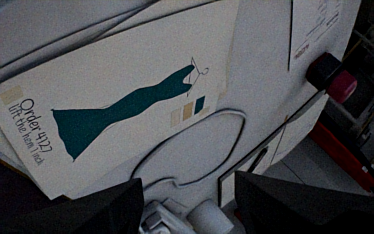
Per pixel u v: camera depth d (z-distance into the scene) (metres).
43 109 0.170
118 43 0.173
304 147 3.136
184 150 0.352
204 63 0.243
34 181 0.215
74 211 0.061
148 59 0.200
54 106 0.175
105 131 0.225
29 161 0.190
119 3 0.161
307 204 0.052
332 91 0.420
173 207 0.480
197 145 0.366
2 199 0.205
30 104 0.161
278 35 0.304
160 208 0.396
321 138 2.870
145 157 0.303
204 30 0.215
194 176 0.441
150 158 0.301
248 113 0.402
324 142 2.884
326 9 0.342
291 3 0.276
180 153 0.351
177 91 0.248
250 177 0.083
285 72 0.390
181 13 0.187
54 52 0.153
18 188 0.210
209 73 0.258
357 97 3.280
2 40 0.129
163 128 0.274
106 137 0.230
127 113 0.227
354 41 3.592
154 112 0.248
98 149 0.234
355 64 2.966
